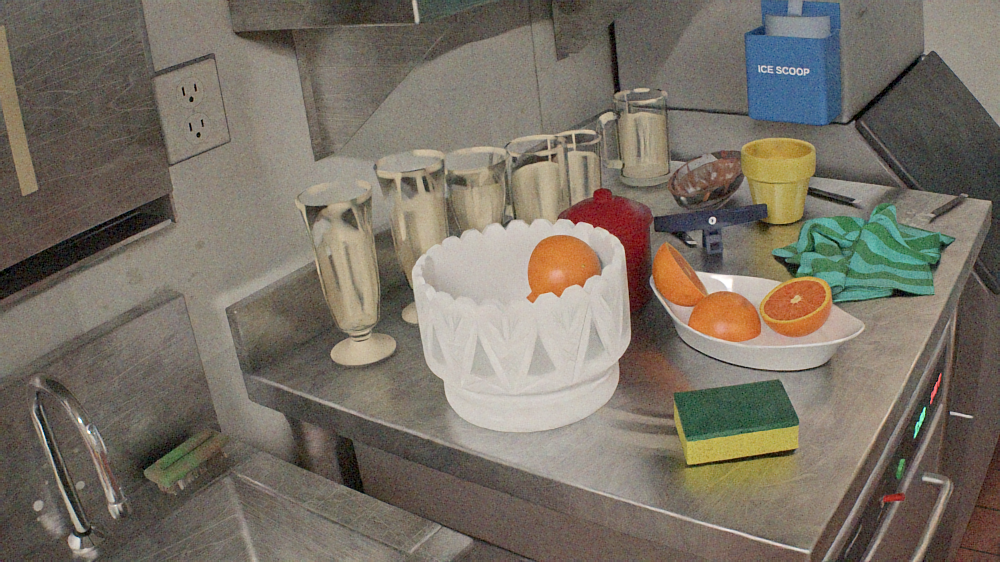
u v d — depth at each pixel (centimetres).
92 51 73.5
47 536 84.5
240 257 105.0
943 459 148.7
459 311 83.6
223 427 106.3
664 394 91.7
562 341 83.6
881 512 93.8
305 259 113.1
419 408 94.9
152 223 83.1
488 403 88.4
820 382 89.7
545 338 83.3
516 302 81.8
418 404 95.6
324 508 87.7
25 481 82.1
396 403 96.3
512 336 83.0
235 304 103.7
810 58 129.2
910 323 97.6
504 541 102.5
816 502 73.3
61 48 70.9
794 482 76.2
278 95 105.8
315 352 108.7
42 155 71.3
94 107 74.7
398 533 83.1
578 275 90.2
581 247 91.6
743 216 120.2
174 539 89.4
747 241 123.2
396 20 84.3
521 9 139.6
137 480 93.3
